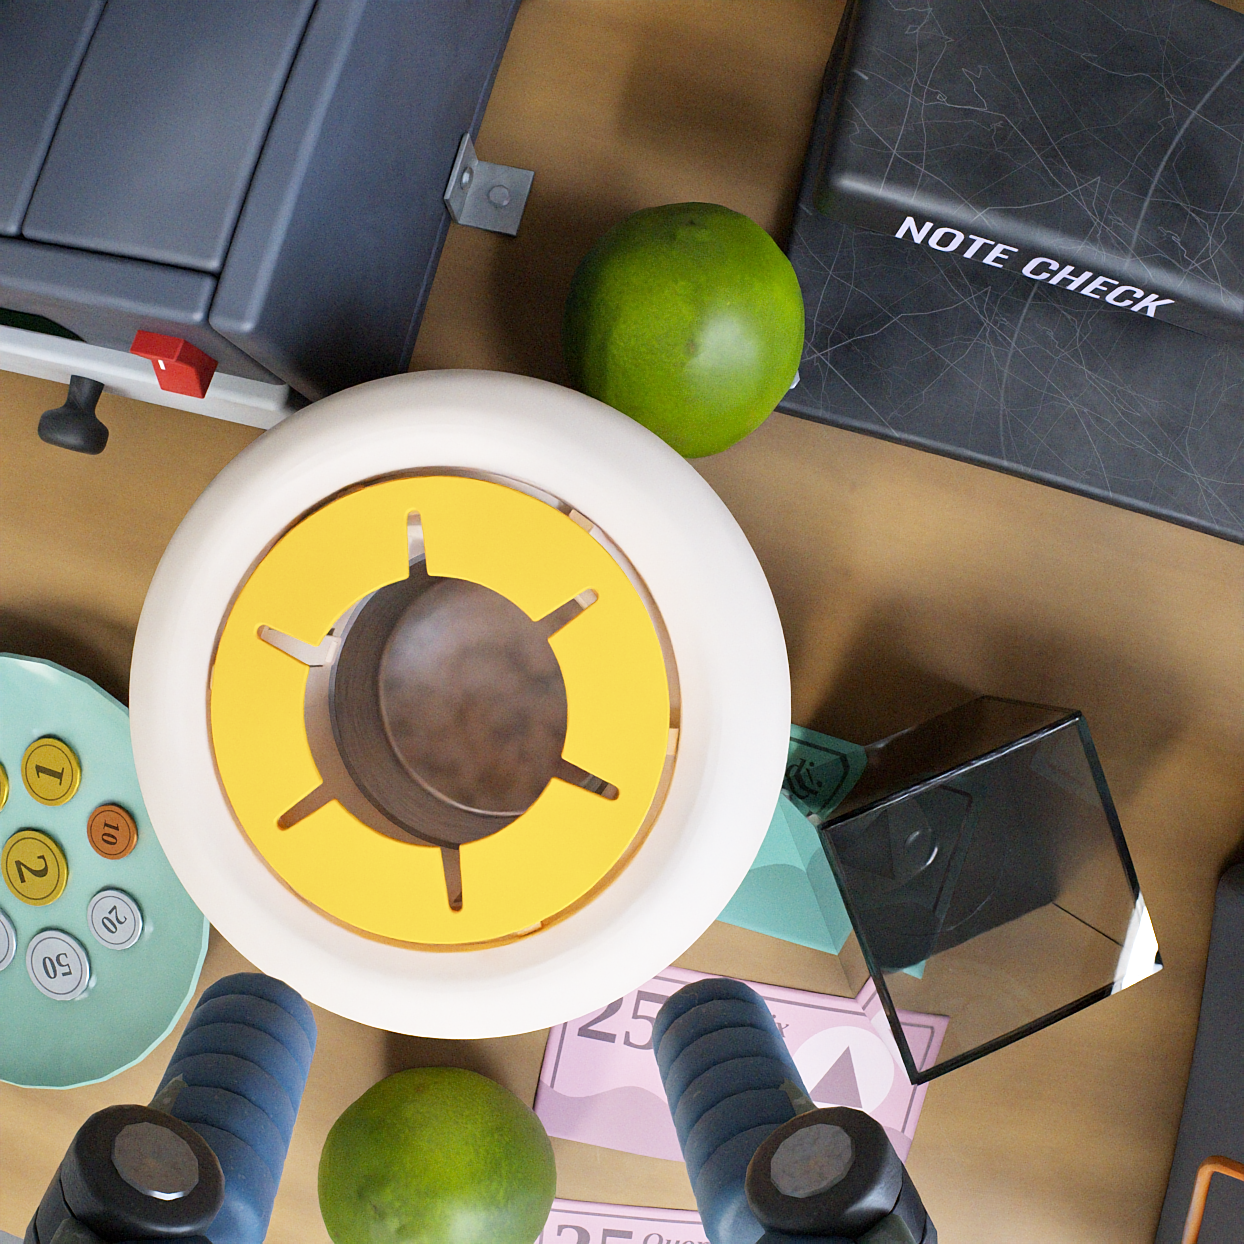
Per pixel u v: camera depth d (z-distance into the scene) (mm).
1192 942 336
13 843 329
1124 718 338
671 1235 331
